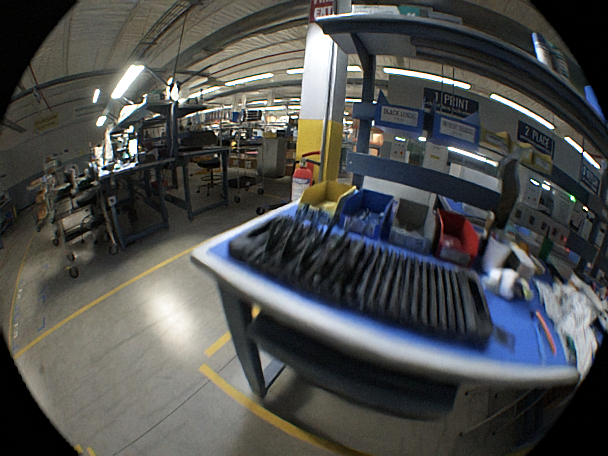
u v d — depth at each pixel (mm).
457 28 241
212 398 683
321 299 285
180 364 811
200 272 1577
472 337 184
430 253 431
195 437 453
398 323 235
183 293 1322
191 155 2111
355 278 296
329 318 260
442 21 254
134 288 1229
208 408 624
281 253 345
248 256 339
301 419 652
